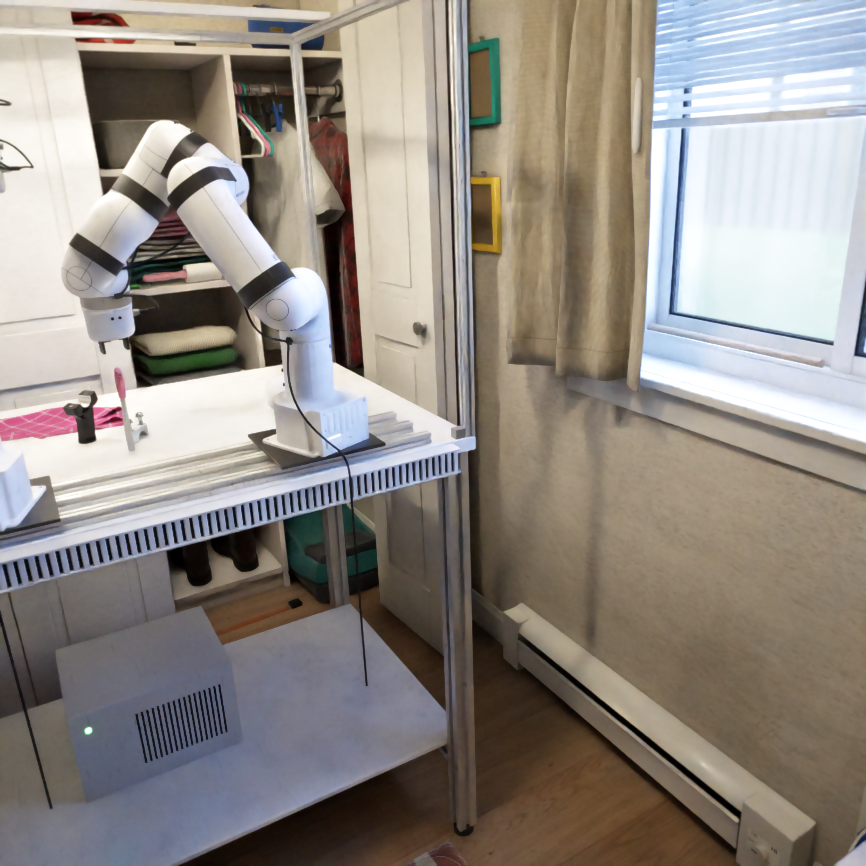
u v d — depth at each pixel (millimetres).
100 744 1446
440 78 1705
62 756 1586
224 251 1051
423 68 1680
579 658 1915
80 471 1252
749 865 1497
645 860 1567
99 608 1975
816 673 1353
